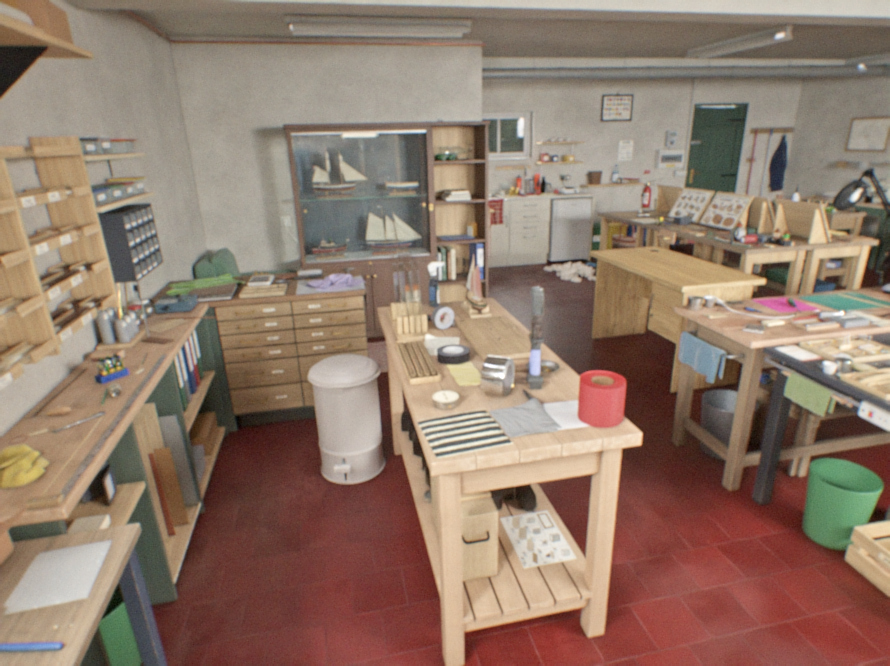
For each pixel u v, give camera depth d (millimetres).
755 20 3168
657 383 3816
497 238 7205
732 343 2560
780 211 4530
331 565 2248
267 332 3145
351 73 4433
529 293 6090
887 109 6869
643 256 4203
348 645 1889
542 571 1921
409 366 2007
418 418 1696
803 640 1867
